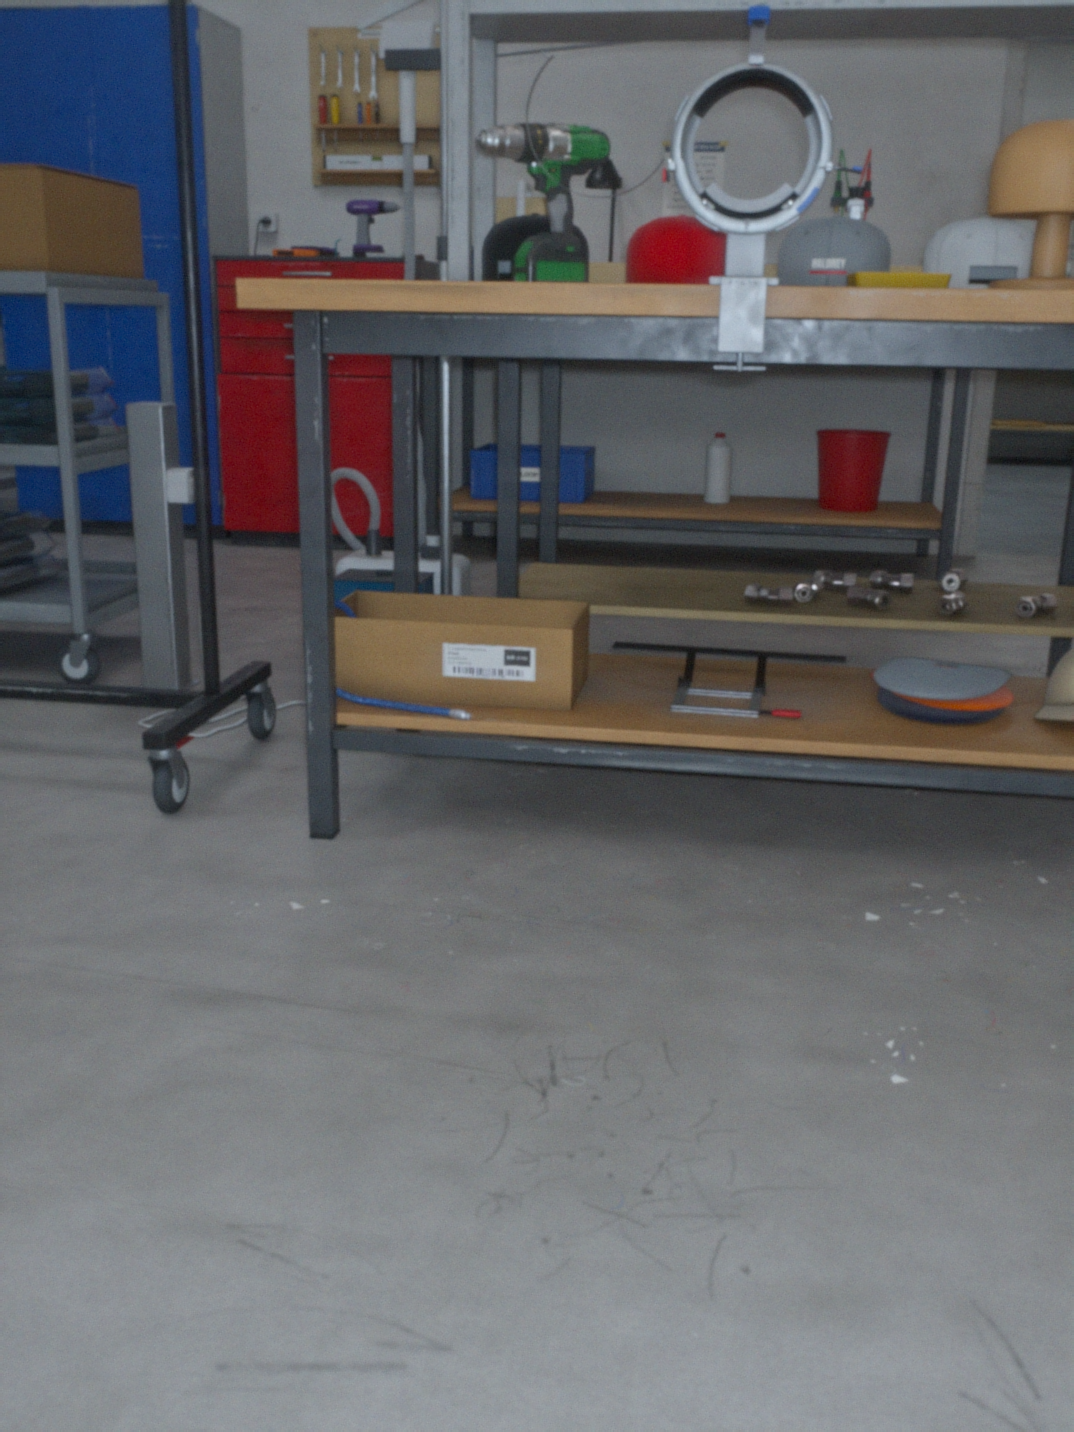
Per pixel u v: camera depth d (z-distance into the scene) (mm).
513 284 1842
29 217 2800
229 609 3877
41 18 4631
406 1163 1345
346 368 4695
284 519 4875
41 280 2786
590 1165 1347
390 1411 1039
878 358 1860
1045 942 1858
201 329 2250
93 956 1767
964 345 1839
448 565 3058
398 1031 1595
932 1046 1583
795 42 4677
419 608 2412
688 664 2397
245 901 1942
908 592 2901
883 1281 1191
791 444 5041
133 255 3198
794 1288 1180
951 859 2144
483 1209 1278
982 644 3617
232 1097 1453
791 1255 1222
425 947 1809
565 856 2127
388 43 2799
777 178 4802
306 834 2198
